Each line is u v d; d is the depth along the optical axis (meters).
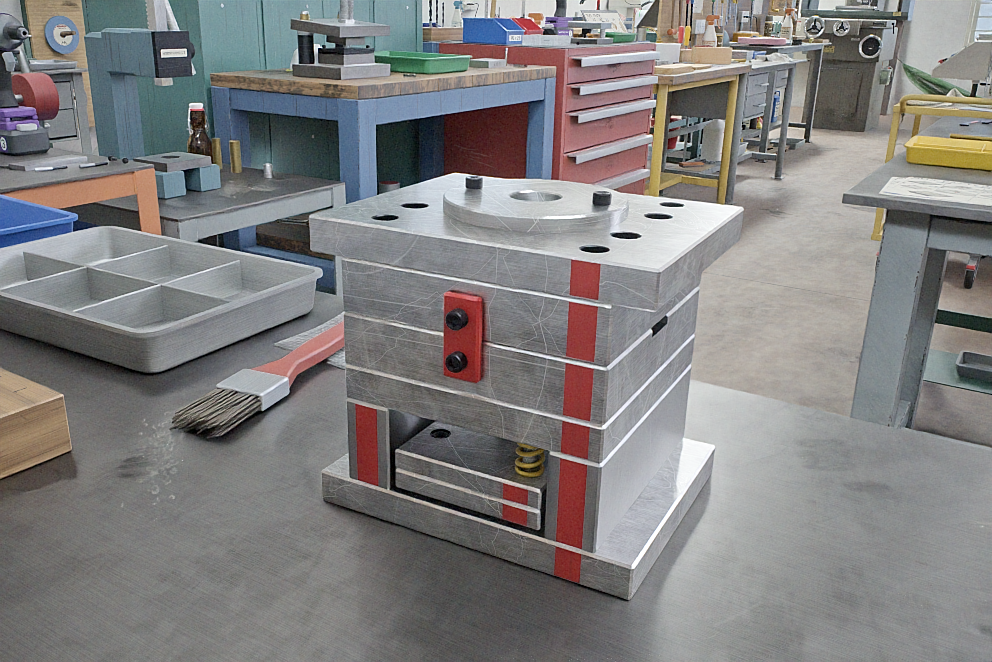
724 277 4.000
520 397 0.439
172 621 0.423
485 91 2.366
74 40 4.537
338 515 0.512
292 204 1.848
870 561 0.481
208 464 0.565
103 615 0.426
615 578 0.443
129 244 0.957
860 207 5.476
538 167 2.711
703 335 3.290
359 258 0.461
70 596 0.439
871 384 1.846
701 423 0.635
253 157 2.373
